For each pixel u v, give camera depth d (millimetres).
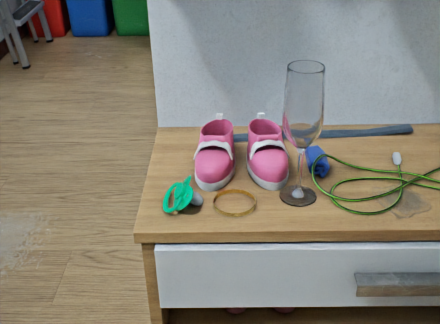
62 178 1742
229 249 782
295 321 944
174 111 1067
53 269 1368
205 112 1067
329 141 1005
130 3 2921
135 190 1673
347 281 810
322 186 875
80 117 2129
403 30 980
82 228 1512
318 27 978
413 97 1047
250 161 888
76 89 2374
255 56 1007
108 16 3025
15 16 2553
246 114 1069
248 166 906
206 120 1076
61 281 1330
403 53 1002
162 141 1018
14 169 1796
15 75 2534
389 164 930
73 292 1296
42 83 2442
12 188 1696
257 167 867
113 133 2006
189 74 1027
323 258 787
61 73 2545
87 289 1304
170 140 1021
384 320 942
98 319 1221
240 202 841
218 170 856
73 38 3003
